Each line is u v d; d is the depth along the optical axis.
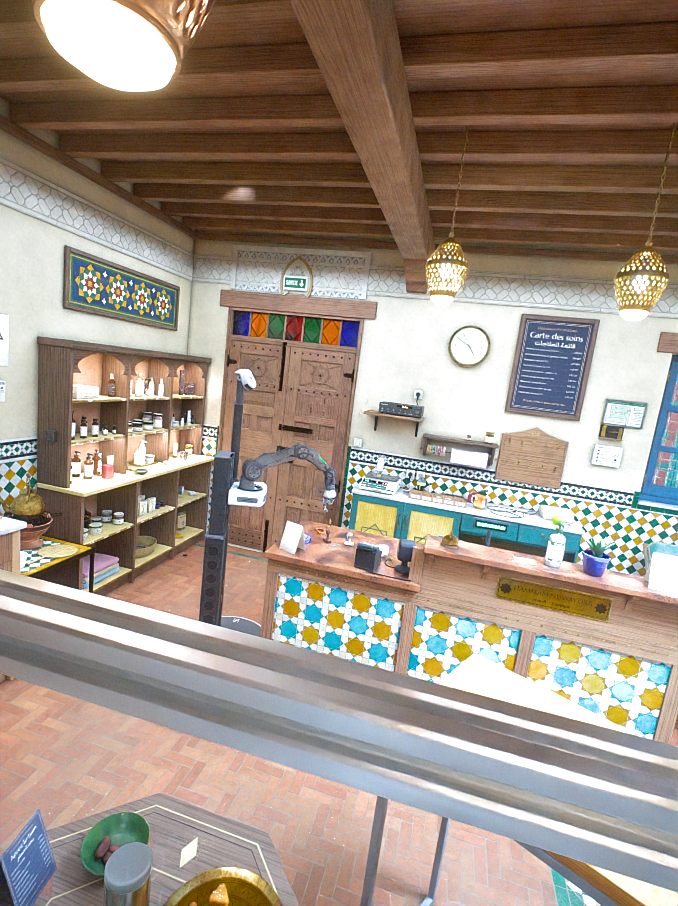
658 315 3.555
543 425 3.874
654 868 0.094
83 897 0.959
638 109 1.862
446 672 2.224
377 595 2.253
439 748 0.102
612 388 3.708
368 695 0.118
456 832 1.971
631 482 3.759
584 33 1.595
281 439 4.497
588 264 3.641
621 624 1.992
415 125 2.333
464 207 3.018
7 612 0.129
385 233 3.796
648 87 1.844
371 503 3.934
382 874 1.770
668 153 2.128
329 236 4.129
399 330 4.077
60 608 0.139
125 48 0.553
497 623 2.121
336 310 4.181
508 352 3.872
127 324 3.766
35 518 2.898
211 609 2.600
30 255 2.865
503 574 2.093
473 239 3.644
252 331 5.948
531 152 2.267
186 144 2.712
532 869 1.855
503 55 1.665
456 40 1.697
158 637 0.132
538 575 1.993
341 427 4.322
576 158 2.260
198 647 0.129
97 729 2.278
